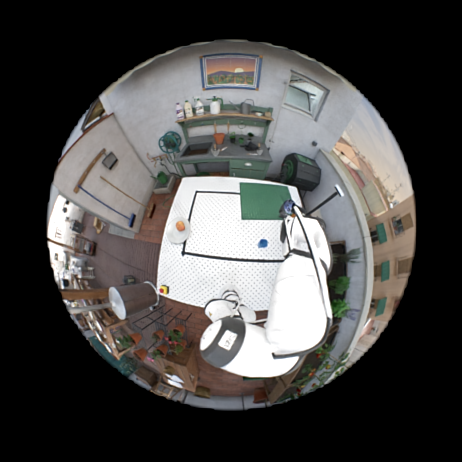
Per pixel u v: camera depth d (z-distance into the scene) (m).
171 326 0.979
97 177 0.460
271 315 0.102
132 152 0.980
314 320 0.057
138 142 0.901
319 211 1.198
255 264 0.747
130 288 0.751
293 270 0.138
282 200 0.953
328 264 0.137
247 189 0.986
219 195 0.958
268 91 0.429
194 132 1.046
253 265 0.744
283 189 1.007
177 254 0.758
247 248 0.790
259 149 1.053
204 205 0.918
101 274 1.049
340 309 0.345
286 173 1.316
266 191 0.985
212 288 0.677
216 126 0.987
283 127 0.883
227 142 1.130
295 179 1.139
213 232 0.831
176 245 0.784
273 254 0.773
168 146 1.033
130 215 1.307
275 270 0.727
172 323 1.008
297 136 0.950
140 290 0.882
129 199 1.236
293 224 0.271
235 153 1.018
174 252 0.763
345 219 0.773
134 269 1.289
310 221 0.284
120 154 0.738
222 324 0.106
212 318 0.283
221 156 0.992
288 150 1.242
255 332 0.098
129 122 0.472
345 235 0.765
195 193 0.966
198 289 0.668
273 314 0.099
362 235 0.487
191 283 0.682
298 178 1.108
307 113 0.586
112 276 1.127
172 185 1.876
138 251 1.422
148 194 1.764
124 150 0.783
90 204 0.435
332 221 1.016
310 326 0.054
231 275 0.716
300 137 0.948
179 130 0.963
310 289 0.094
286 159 1.275
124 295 0.570
